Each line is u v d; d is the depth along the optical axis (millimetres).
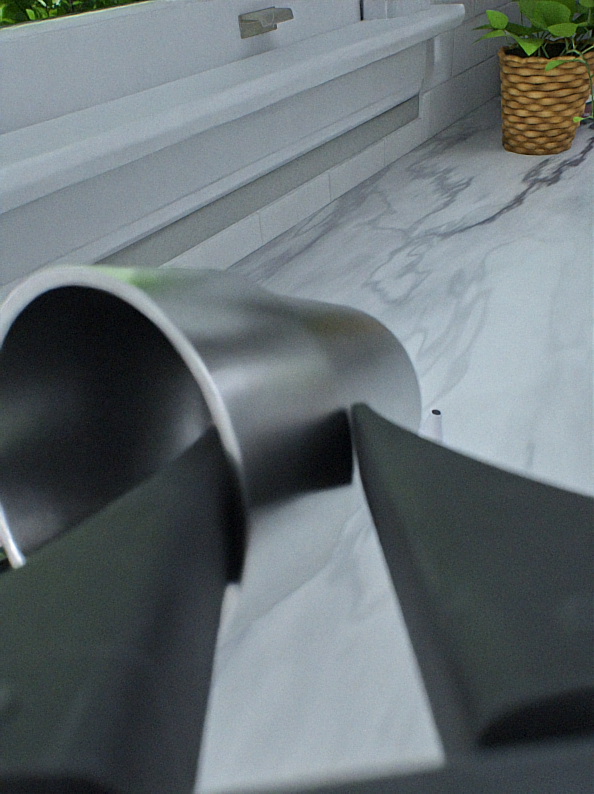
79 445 154
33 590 65
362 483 116
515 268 637
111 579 65
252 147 651
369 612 336
